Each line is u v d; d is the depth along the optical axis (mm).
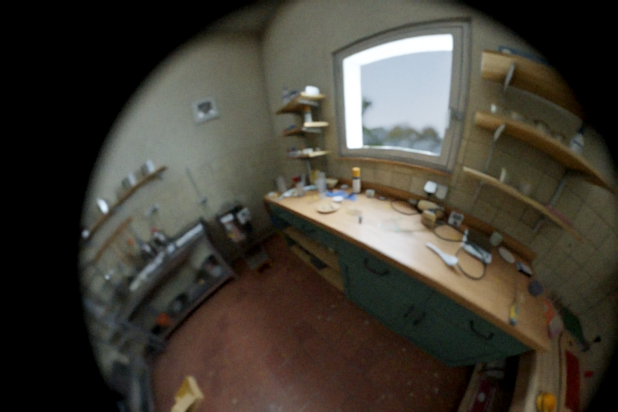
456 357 654
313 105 779
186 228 911
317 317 1237
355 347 1040
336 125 846
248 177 1441
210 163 923
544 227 327
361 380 847
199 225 957
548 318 247
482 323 391
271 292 1429
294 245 1851
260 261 1555
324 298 1383
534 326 234
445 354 726
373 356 980
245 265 1747
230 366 802
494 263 471
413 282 557
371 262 681
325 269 1526
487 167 431
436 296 506
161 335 610
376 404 706
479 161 452
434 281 441
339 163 1093
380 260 624
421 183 774
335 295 1408
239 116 842
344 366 931
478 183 517
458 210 691
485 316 343
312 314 1258
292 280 1549
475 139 394
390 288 704
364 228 661
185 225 974
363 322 1197
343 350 1024
